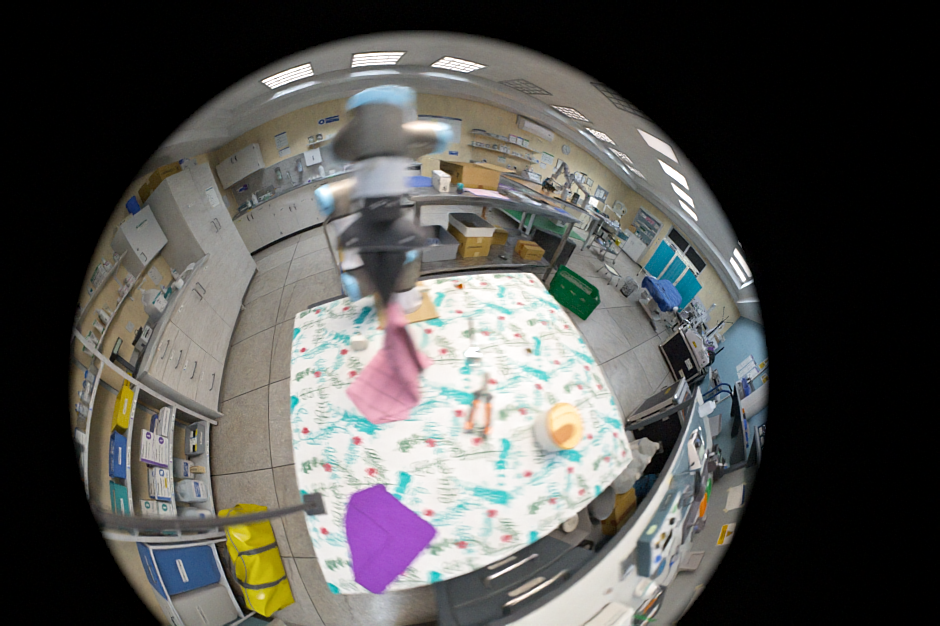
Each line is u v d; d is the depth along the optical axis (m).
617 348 1.545
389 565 0.354
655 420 0.756
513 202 0.960
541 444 0.451
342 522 0.398
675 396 0.599
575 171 2.038
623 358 1.493
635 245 2.820
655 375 1.418
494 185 1.027
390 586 0.328
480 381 0.554
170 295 0.723
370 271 0.233
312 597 0.706
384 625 0.650
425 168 2.368
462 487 0.440
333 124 1.101
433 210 2.717
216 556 0.569
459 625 0.240
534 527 0.384
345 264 0.423
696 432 0.239
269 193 1.680
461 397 0.535
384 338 0.359
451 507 0.420
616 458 0.439
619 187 1.893
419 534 0.392
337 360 0.581
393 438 0.490
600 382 0.556
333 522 0.397
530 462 0.459
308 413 0.512
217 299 1.217
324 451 0.471
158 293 0.506
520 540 0.373
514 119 1.158
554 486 0.427
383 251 0.211
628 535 0.203
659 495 0.223
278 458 1.117
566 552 0.367
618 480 0.720
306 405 0.521
